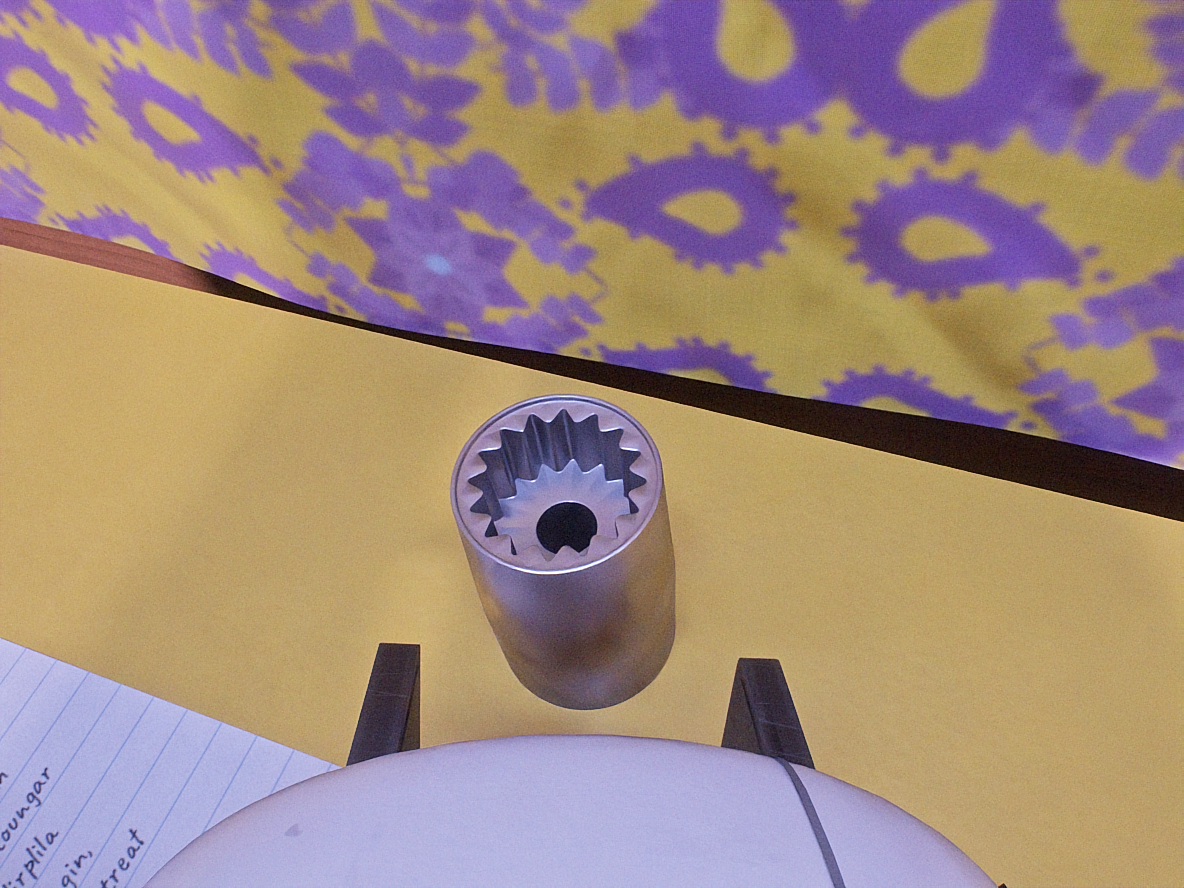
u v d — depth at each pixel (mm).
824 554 161
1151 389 154
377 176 164
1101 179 127
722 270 159
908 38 118
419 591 162
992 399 168
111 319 208
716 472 173
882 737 142
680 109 135
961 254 143
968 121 125
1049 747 139
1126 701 143
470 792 59
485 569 116
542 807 57
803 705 146
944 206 137
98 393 195
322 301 202
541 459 135
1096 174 126
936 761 139
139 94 171
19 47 177
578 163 150
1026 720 142
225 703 153
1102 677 145
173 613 163
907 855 61
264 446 184
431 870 53
